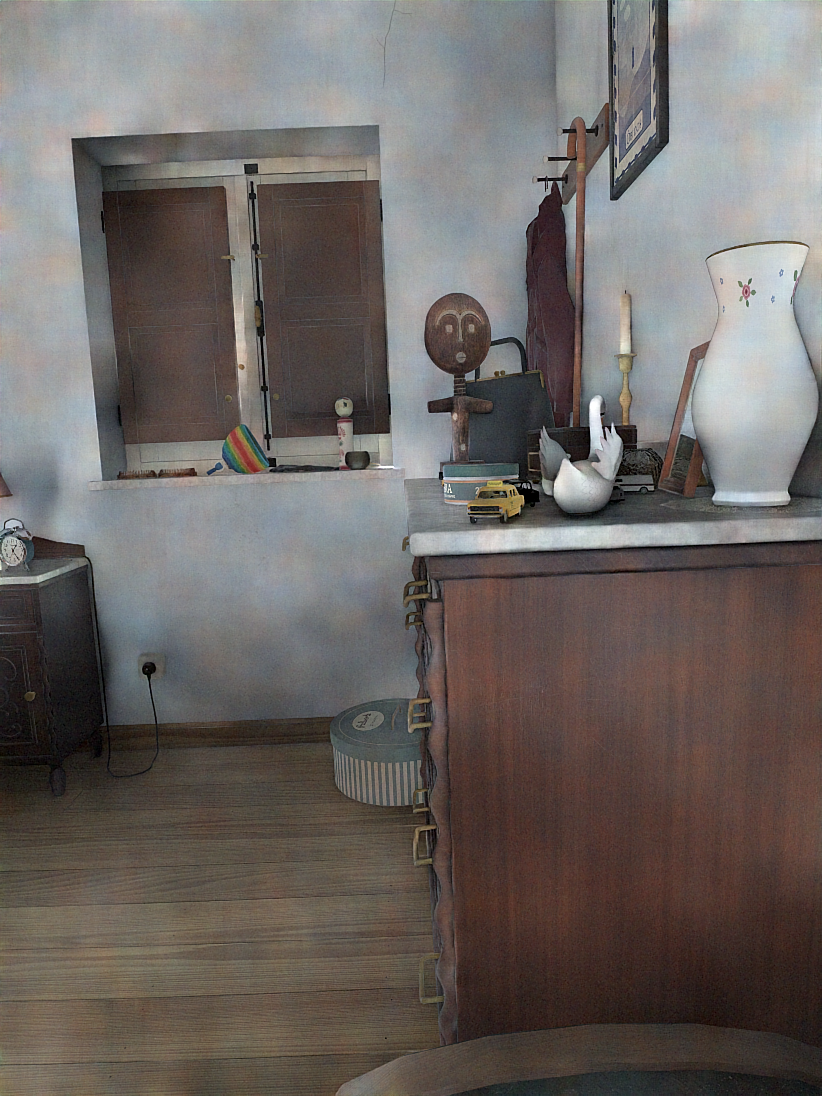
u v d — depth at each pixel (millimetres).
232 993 1315
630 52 1448
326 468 2387
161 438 2481
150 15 2106
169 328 2430
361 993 1305
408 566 2374
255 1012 1267
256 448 2305
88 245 2263
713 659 685
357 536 2356
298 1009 1271
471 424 1534
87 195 2264
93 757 2386
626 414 1334
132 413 2465
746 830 712
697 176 1197
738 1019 746
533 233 2051
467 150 2184
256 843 1829
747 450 721
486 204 2209
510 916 721
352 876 1672
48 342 2243
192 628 2391
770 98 952
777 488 736
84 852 1809
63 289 2220
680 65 1240
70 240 2199
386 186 2195
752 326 711
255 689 2427
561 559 657
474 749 693
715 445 743
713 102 1122
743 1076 569
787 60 905
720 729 696
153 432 2477
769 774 704
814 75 849
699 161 1186
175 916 1545
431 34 2131
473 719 689
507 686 685
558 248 2014
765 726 696
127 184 2383
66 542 2339
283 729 2437
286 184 2364
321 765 2272
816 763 703
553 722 691
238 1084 1118
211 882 1666
